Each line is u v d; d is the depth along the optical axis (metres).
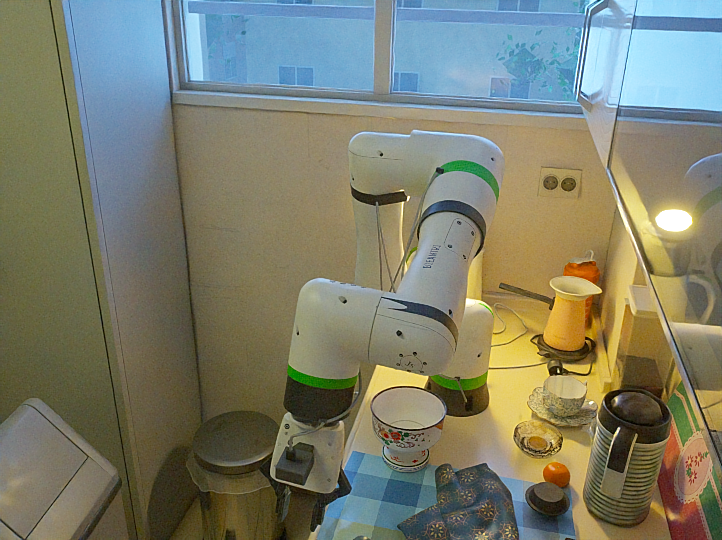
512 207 1.887
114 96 1.692
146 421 2.039
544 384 1.511
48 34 1.500
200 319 2.291
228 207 2.092
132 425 1.960
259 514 2.092
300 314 0.932
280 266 2.135
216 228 2.132
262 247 2.122
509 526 1.175
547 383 1.529
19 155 1.647
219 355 2.335
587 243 1.879
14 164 1.661
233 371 2.349
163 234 2.015
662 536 1.195
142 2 1.768
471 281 1.806
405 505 1.251
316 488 0.973
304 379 0.930
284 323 2.219
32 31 1.506
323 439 0.962
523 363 1.713
